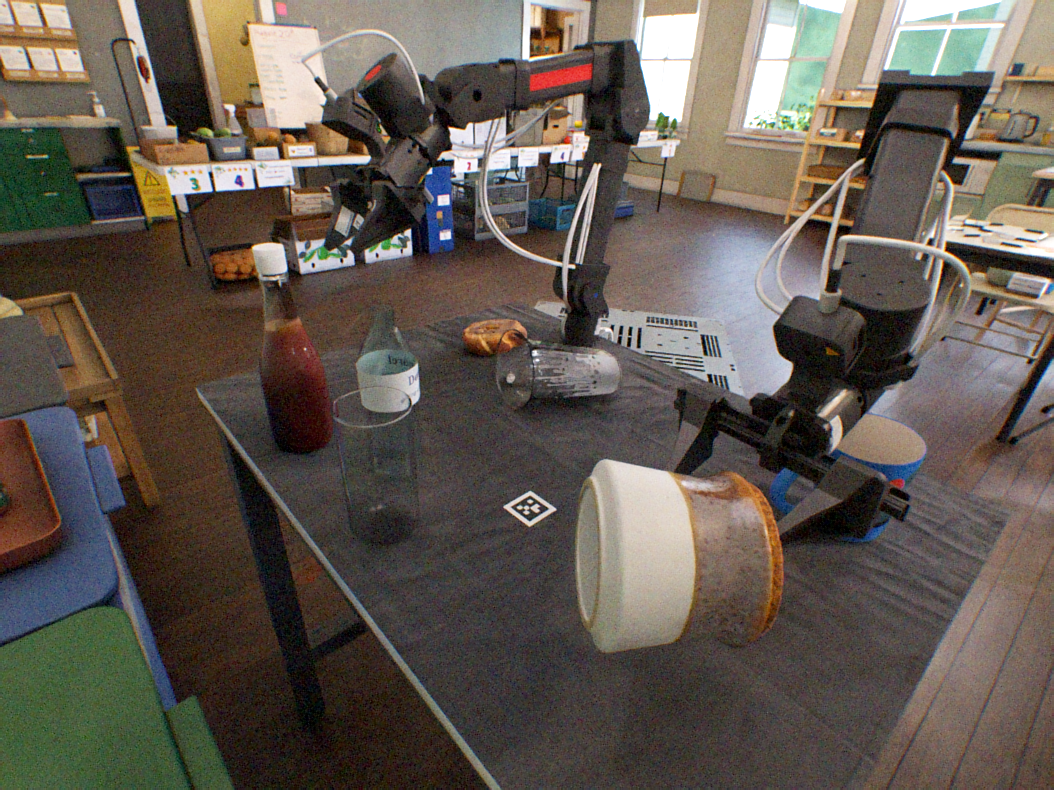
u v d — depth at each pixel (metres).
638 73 0.759
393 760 1.126
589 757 0.376
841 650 0.456
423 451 0.679
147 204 4.902
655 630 0.304
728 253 4.744
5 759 0.462
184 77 6.479
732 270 4.298
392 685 1.265
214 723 1.178
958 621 1.475
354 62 5.654
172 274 3.746
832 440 0.388
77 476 0.783
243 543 1.630
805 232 5.573
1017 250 2.046
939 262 0.505
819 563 0.540
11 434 0.844
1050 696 1.297
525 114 4.475
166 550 1.596
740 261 4.534
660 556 0.296
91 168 4.403
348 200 0.672
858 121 5.513
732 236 5.307
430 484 0.624
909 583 0.521
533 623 0.468
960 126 0.517
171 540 1.631
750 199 6.542
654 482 0.325
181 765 0.464
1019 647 1.411
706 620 0.307
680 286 3.903
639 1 6.821
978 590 1.571
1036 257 1.984
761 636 0.465
